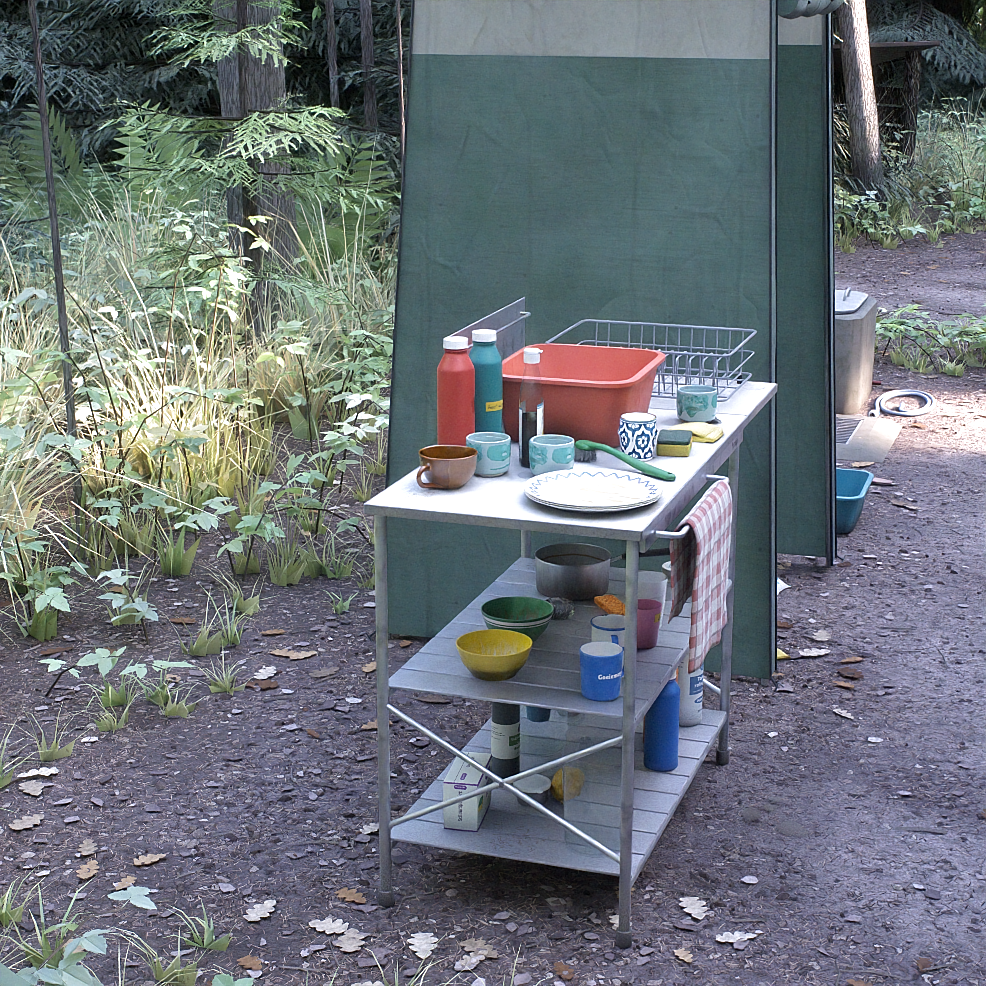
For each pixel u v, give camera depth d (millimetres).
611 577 4050
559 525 3197
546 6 4442
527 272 4614
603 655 3407
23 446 5632
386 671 3405
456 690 3412
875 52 14310
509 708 3727
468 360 3515
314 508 5611
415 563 4871
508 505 3299
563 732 4008
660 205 4469
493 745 3761
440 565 4859
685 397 3870
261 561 5584
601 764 3852
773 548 4594
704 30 4334
